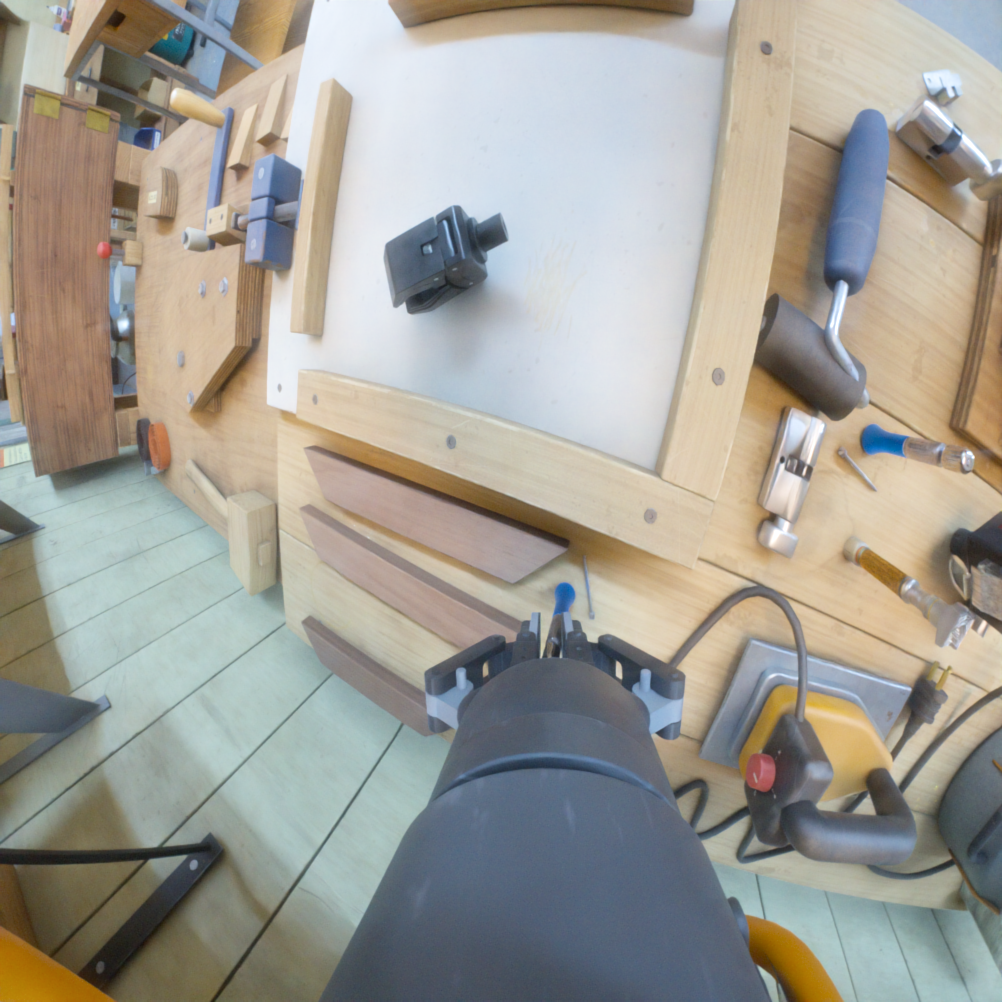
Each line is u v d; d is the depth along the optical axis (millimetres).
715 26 125
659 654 265
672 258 183
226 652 432
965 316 105
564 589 276
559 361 229
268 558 499
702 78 141
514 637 294
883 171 98
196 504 637
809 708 176
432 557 331
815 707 175
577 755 62
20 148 259
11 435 1228
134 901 165
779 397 188
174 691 348
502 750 68
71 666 294
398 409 253
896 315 134
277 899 224
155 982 131
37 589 347
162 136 1314
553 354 229
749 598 225
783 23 92
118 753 253
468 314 245
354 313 282
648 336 202
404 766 380
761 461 203
